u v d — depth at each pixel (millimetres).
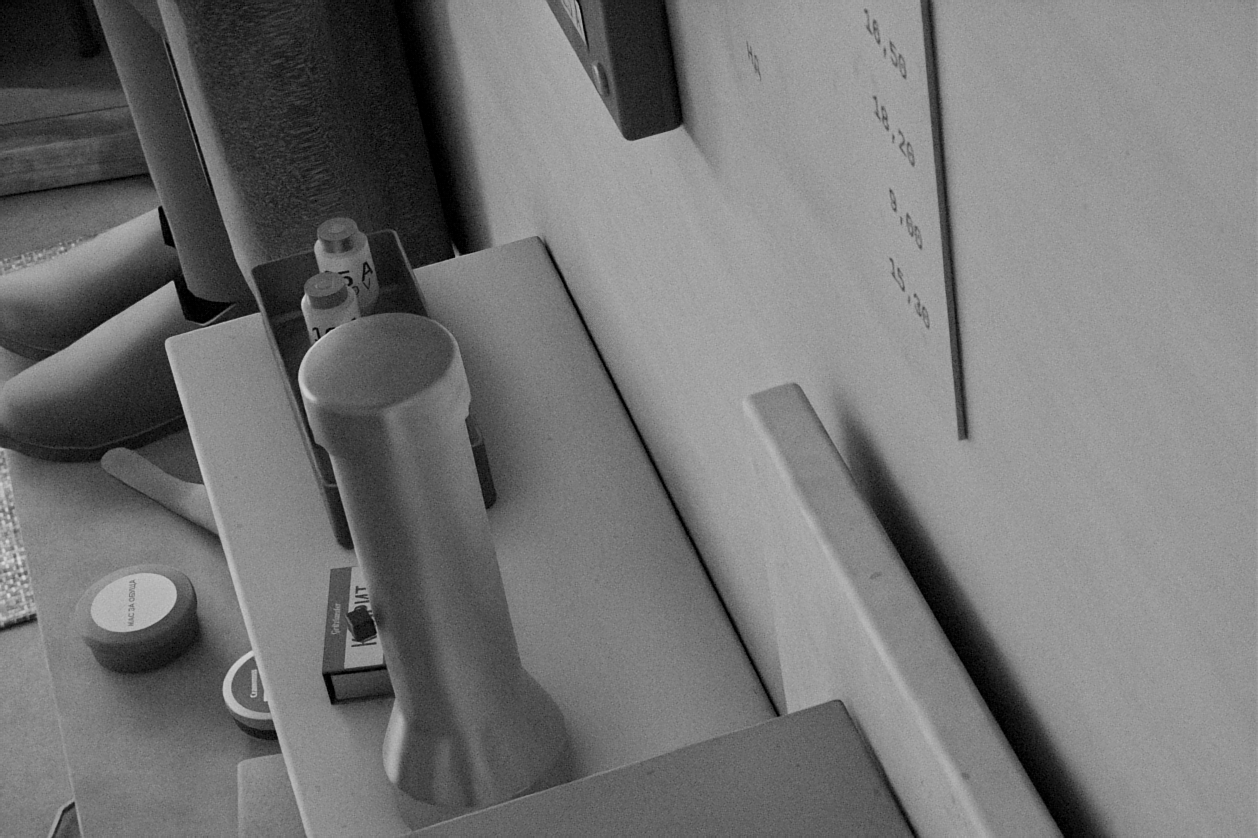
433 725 891
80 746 1928
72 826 2583
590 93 952
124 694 1962
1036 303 526
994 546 608
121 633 1959
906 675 629
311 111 1333
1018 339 544
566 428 1077
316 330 1077
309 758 957
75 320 2244
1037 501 565
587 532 1029
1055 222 500
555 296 1143
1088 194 478
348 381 813
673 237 879
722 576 983
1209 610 481
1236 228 417
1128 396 489
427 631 864
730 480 909
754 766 676
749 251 771
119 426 2157
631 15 780
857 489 680
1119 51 443
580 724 954
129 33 1993
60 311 2246
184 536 2086
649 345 989
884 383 663
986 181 534
